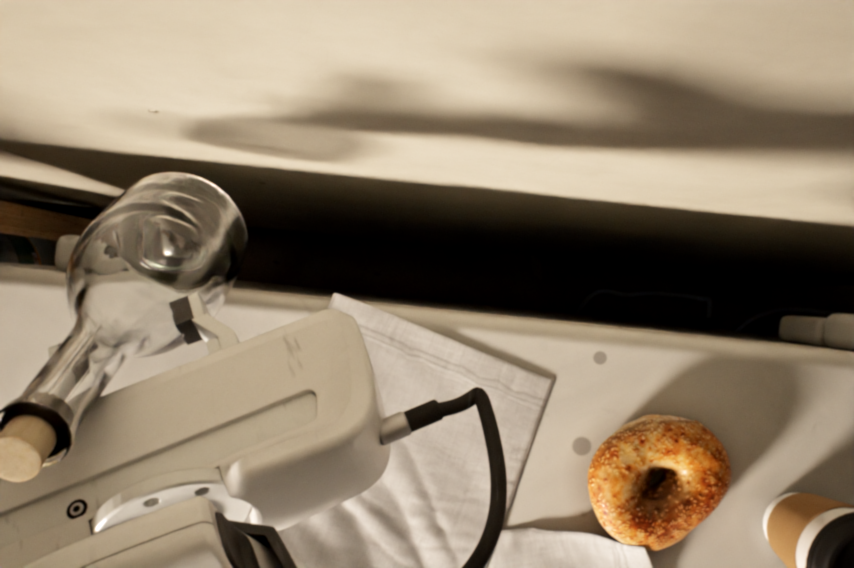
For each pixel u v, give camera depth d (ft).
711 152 1.318
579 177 1.706
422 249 4.665
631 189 1.799
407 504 1.862
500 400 1.865
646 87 0.978
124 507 1.016
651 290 4.663
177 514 0.801
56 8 0.901
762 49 0.803
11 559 1.029
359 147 1.609
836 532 1.538
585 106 1.100
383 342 1.866
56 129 1.770
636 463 1.759
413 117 1.280
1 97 1.462
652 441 1.766
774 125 1.100
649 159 1.430
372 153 1.666
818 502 1.692
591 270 4.664
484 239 3.790
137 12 0.886
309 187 2.389
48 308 1.875
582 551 1.848
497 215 2.646
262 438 1.107
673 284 4.663
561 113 1.154
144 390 1.164
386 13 0.808
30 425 0.959
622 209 2.166
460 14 0.790
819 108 0.994
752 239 2.593
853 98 0.938
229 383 1.156
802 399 1.873
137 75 1.183
